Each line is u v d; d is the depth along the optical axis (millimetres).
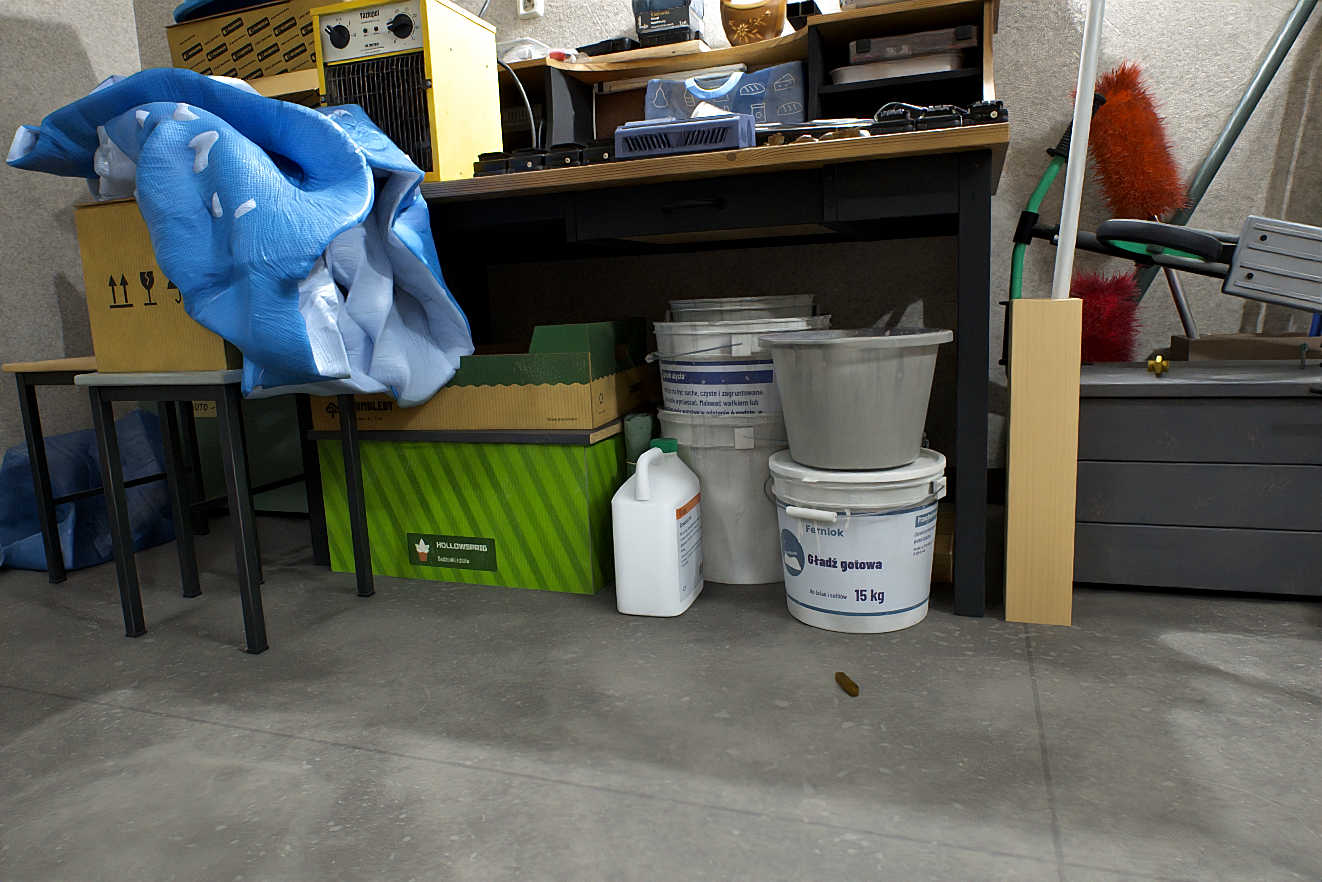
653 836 861
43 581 1811
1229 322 1853
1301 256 1366
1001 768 952
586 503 1550
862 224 1672
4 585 1795
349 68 1682
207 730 1123
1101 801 882
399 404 1516
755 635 1357
